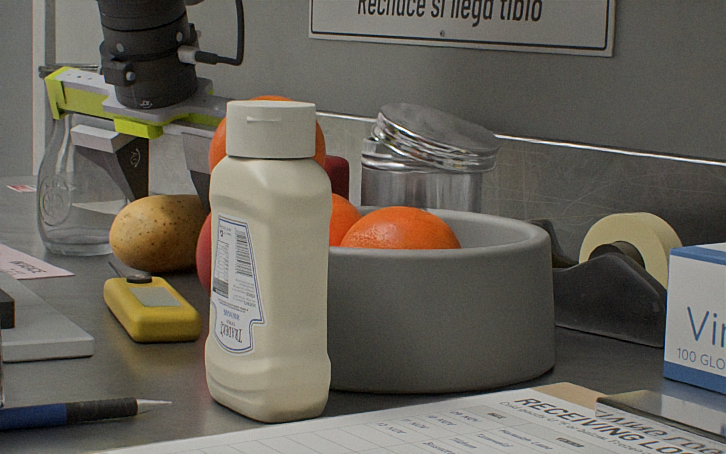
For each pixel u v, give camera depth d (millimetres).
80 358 855
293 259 725
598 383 832
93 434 709
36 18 1795
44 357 846
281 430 704
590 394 791
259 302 728
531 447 688
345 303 792
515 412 746
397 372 791
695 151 1045
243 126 729
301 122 731
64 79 1122
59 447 688
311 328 734
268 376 726
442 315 793
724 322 811
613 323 940
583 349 913
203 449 671
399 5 1274
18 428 712
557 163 1116
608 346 923
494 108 1197
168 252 1099
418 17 1256
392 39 1284
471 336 800
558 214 1119
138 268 1105
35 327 876
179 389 794
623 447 692
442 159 1050
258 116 725
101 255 1190
